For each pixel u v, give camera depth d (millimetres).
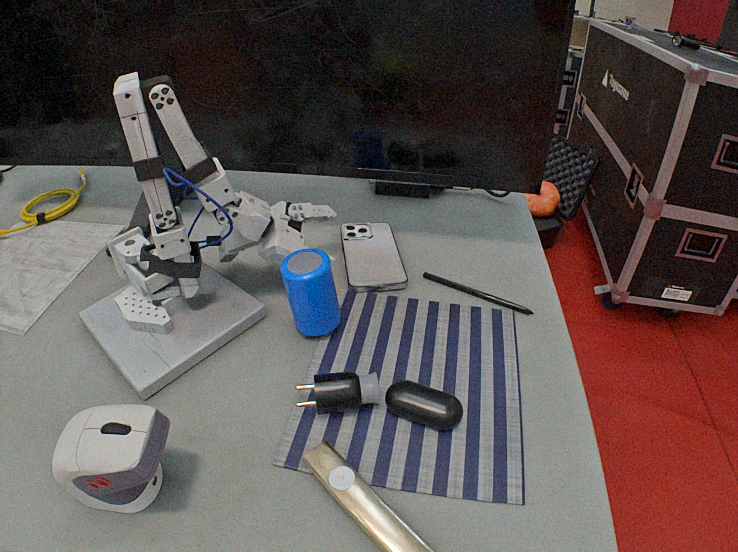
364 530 296
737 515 880
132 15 480
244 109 542
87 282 538
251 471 341
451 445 363
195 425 374
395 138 537
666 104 1106
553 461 347
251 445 361
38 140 615
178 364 413
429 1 434
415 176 561
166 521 297
